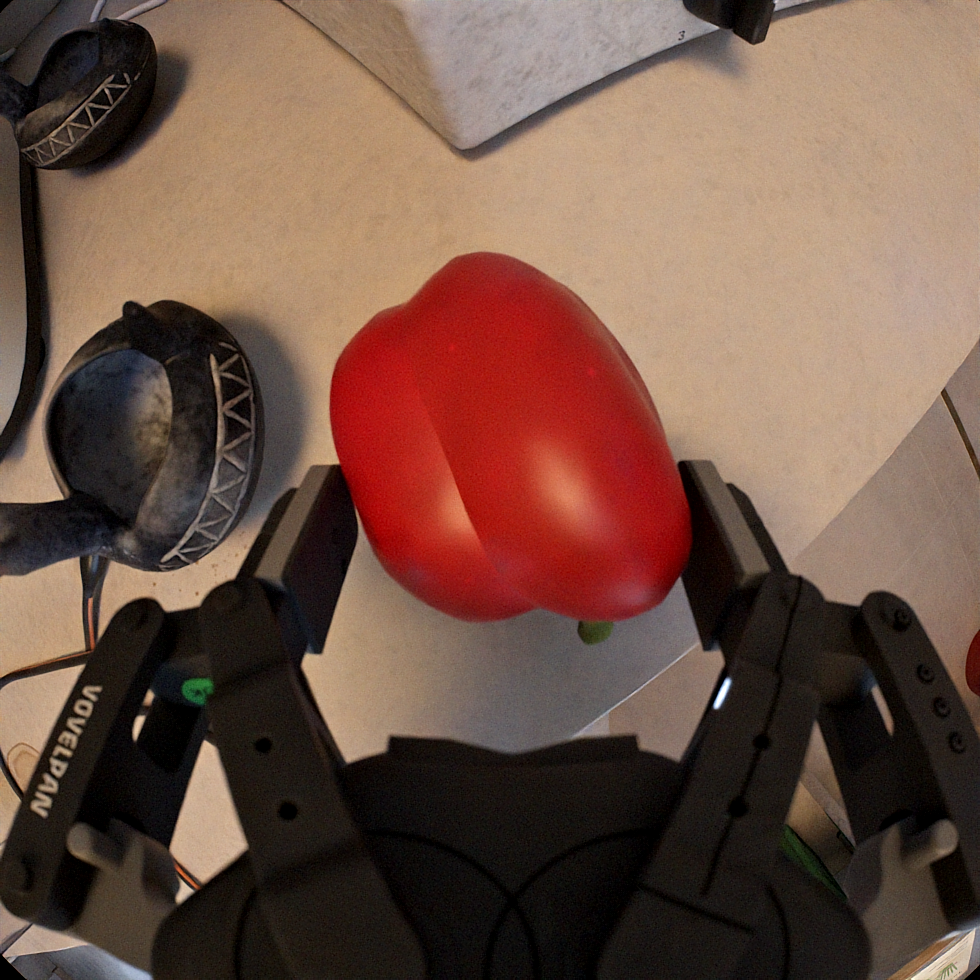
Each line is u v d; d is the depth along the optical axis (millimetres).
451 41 95
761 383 151
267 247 157
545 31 105
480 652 161
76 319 163
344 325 157
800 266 148
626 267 151
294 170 155
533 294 91
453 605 99
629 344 153
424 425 92
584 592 88
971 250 141
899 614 61
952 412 984
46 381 165
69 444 126
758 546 81
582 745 55
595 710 160
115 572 168
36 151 116
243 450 122
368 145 153
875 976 580
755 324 150
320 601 93
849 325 148
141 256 159
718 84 144
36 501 169
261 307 158
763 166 146
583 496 83
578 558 85
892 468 1008
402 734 164
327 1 106
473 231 153
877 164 142
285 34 151
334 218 155
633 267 151
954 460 993
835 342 149
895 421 149
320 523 95
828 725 70
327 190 155
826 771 1060
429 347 92
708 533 90
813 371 150
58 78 122
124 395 144
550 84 128
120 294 161
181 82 154
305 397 159
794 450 152
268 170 155
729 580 79
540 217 152
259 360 159
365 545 161
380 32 102
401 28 91
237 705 52
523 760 54
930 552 1012
